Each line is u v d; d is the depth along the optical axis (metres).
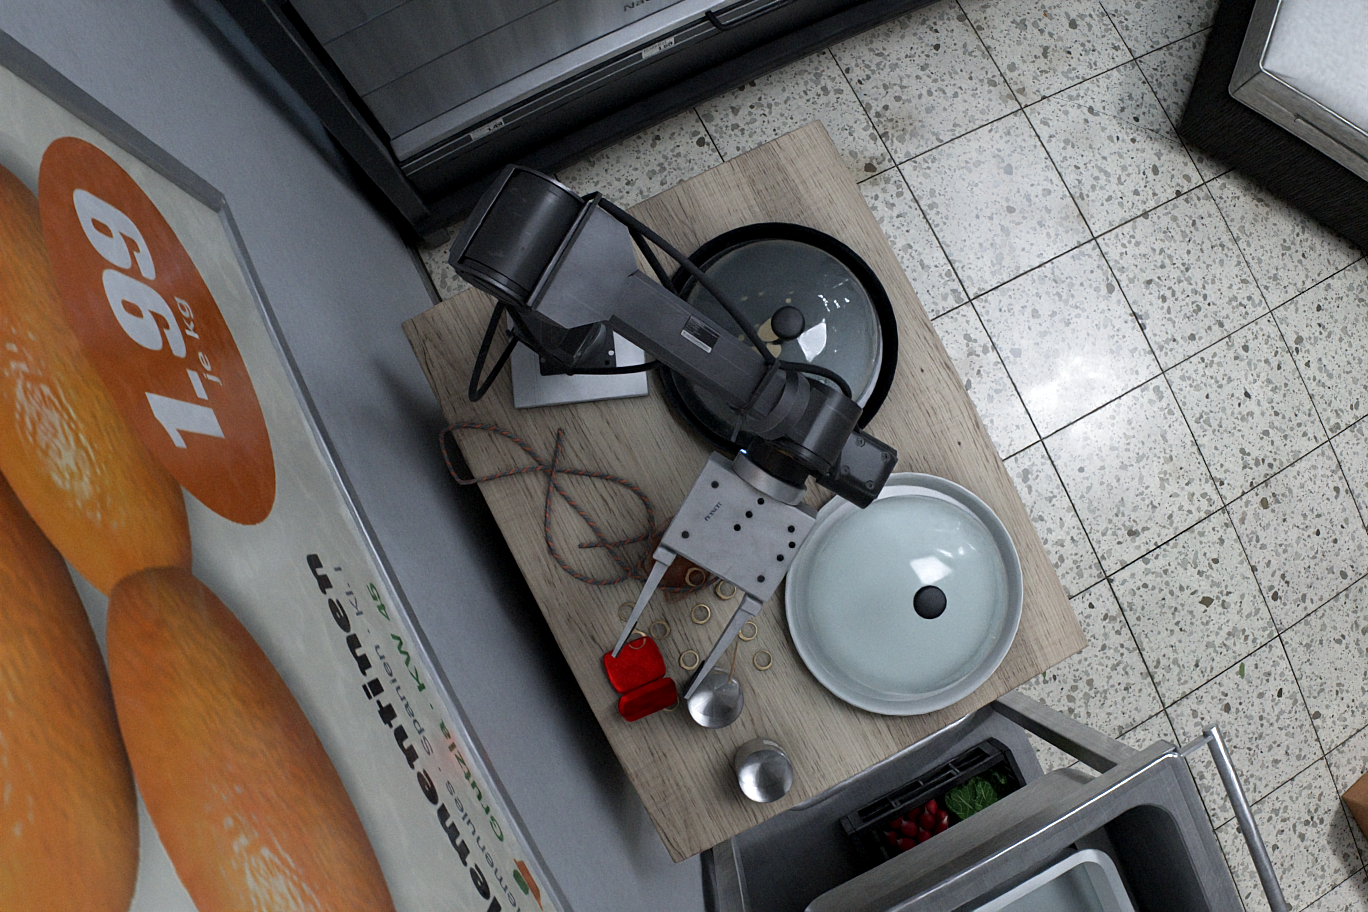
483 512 1.474
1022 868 1.207
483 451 1.179
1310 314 2.149
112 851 0.315
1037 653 1.169
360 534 0.801
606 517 1.176
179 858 0.352
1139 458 2.133
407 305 1.718
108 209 0.578
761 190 1.193
